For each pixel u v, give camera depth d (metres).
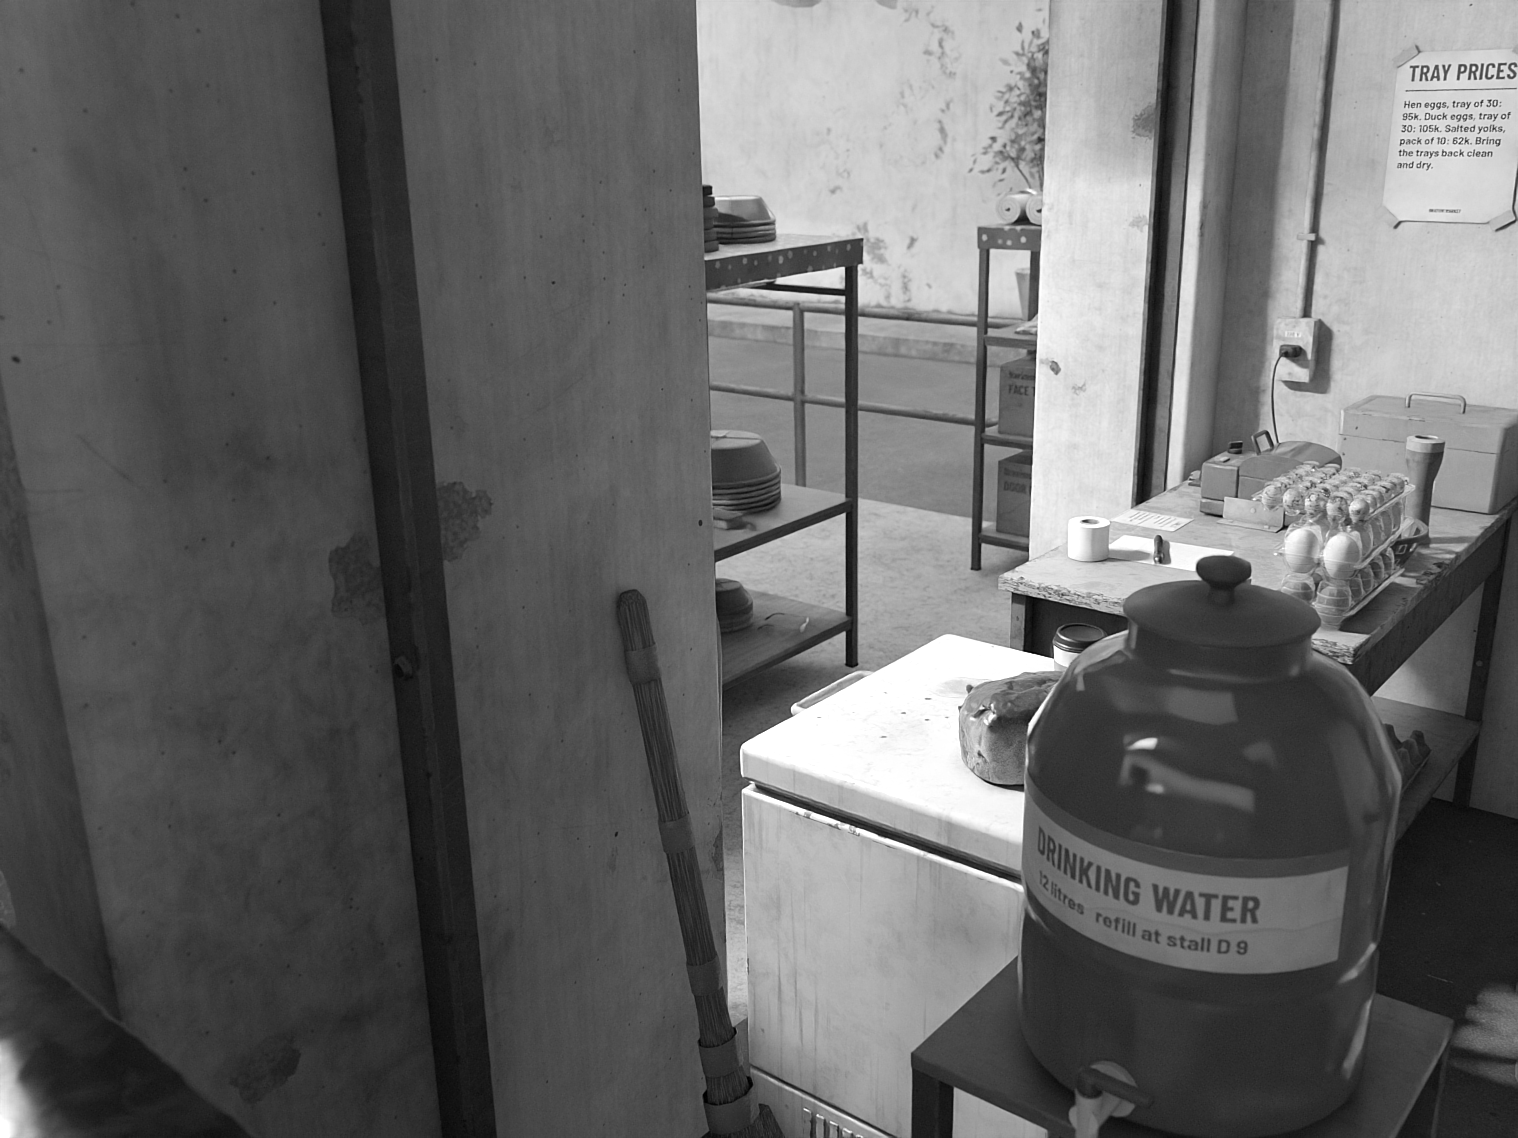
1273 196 2.663
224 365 0.922
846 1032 1.671
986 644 1.947
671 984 1.418
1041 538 3.001
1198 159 2.593
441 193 1.030
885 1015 1.623
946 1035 1.124
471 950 1.184
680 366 1.264
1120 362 2.788
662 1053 1.427
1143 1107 0.943
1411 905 2.397
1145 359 2.723
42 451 0.841
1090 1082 0.963
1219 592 0.994
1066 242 2.795
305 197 0.946
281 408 0.960
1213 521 2.391
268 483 0.963
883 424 7.449
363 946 1.100
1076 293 2.809
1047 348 2.879
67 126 0.819
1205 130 2.573
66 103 0.816
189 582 0.930
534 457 1.147
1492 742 2.666
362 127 0.932
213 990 1.001
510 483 1.132
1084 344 2.826
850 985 1.646
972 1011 1.153
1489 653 2.606
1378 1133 1.008
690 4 1.193
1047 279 2.841
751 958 1.742
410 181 1.008
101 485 0.872
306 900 1.050
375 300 0.969
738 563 5.237
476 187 1.054
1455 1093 1.946
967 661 1.889
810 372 8.927
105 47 0.827
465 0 1.017
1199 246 2.636
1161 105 2.580
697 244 1.253
